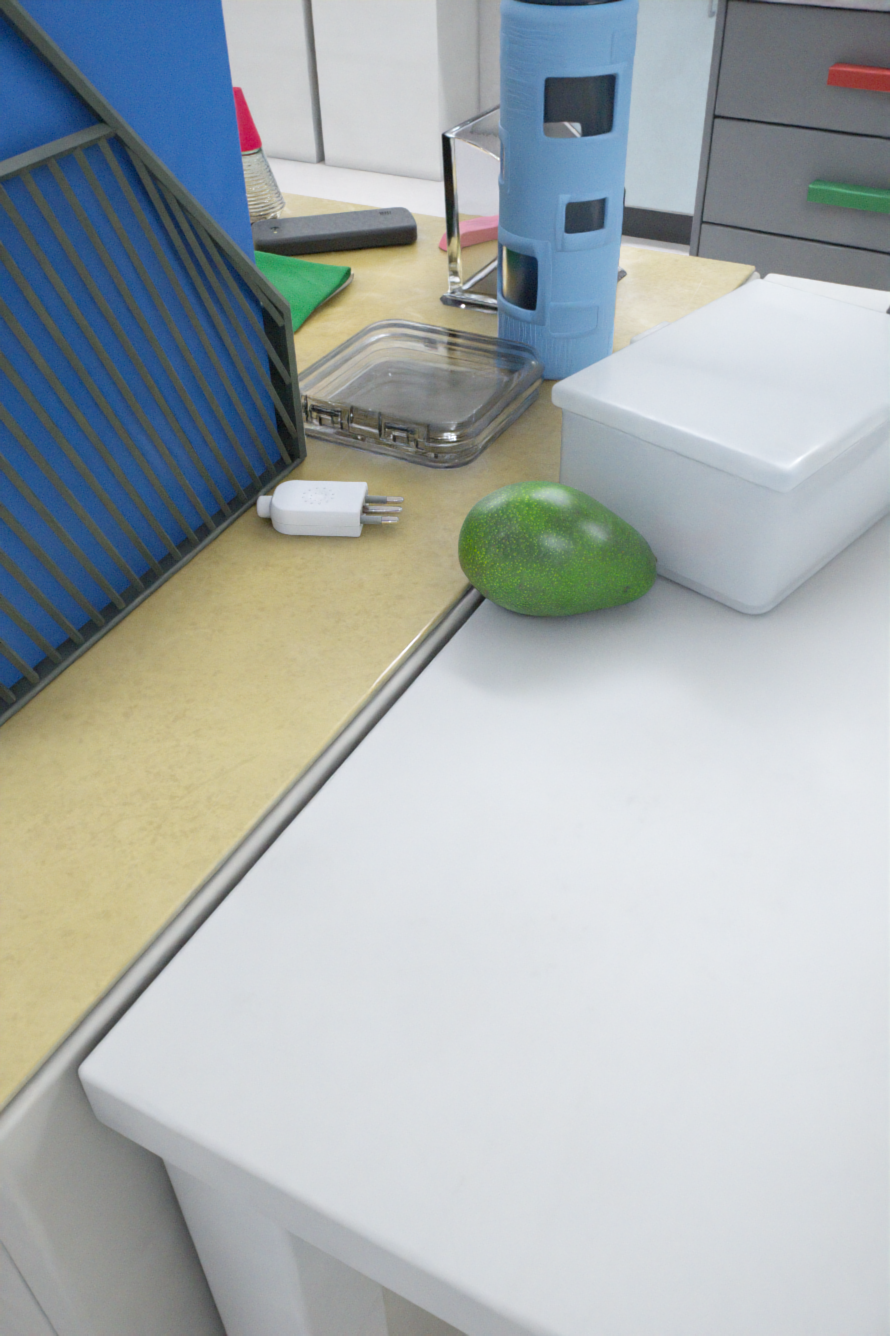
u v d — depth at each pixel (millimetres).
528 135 598
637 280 802
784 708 457
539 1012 352
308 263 807
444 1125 324
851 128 1710
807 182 1786
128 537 496
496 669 481
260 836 412
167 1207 430
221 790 423
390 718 458
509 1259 295
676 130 3187
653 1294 288
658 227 3430
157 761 435
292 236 848
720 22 1727
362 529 559
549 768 434
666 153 3236
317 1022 351
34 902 384
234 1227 385
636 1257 295
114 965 363
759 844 402
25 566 453
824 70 1686
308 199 958
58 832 408
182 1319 471
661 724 452
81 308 443
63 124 411
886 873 391
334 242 853
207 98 478
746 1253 295
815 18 1655
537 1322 284
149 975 371
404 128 3900
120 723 453
